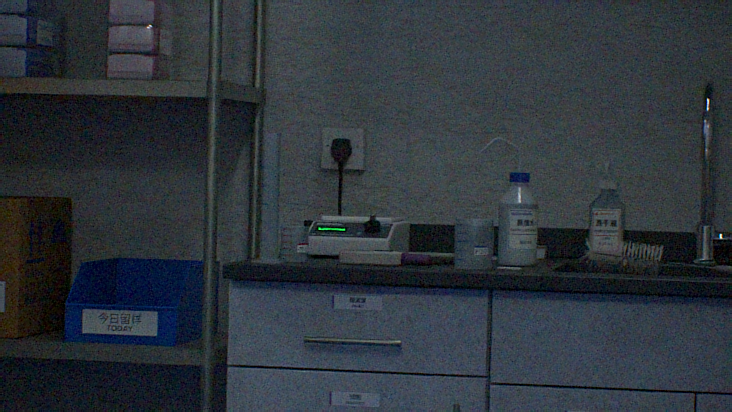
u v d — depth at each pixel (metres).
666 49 4.290
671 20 4.287
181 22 4.463
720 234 4.191
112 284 4.435
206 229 4.049
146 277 4.450
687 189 4.289
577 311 3.656
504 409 3.682
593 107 4.318
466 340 3.691
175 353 4.063
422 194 4.382
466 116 4.363
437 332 3.699
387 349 3.715
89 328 4.122
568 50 4.324
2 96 4.528
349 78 4.404
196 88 4.045
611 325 3.647
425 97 4.377
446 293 3.695
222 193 4.456
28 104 4.525
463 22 4.360
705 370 3.621
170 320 4.094
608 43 4.310
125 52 4.169
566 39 4.325
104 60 4.494
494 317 3.681
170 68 4.285
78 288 4.205
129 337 4.109
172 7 4.466
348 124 4.406
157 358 4.070
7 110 4.534
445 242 4.358
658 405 3.636
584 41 4.318
